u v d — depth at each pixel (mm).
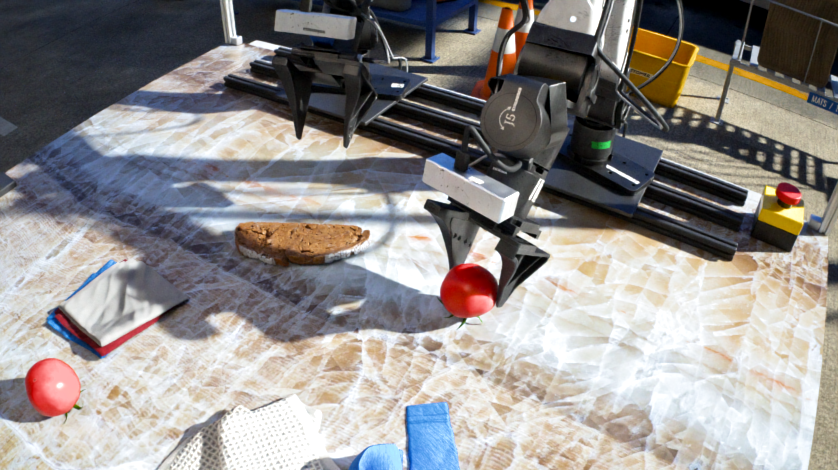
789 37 2448
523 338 672
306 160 930
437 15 3175
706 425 578
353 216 828
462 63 3212
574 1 581
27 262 736
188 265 746
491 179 552
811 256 785
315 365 636
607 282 741
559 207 854
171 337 655
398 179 896
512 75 540
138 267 729
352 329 676
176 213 825
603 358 650
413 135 952
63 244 768
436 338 670
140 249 766
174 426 566
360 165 922
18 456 512
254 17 3760
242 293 713
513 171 565
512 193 536
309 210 836
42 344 630
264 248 756
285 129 1000
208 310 689
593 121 847
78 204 838
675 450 557
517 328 683
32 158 938
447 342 666
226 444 525
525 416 593
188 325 670
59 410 528
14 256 744
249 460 515
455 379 628
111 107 1072
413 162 931
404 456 556
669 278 748
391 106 1020
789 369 629
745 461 541
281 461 522
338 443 564
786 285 738
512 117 535
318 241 764
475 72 3130
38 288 700
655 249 790
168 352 638
